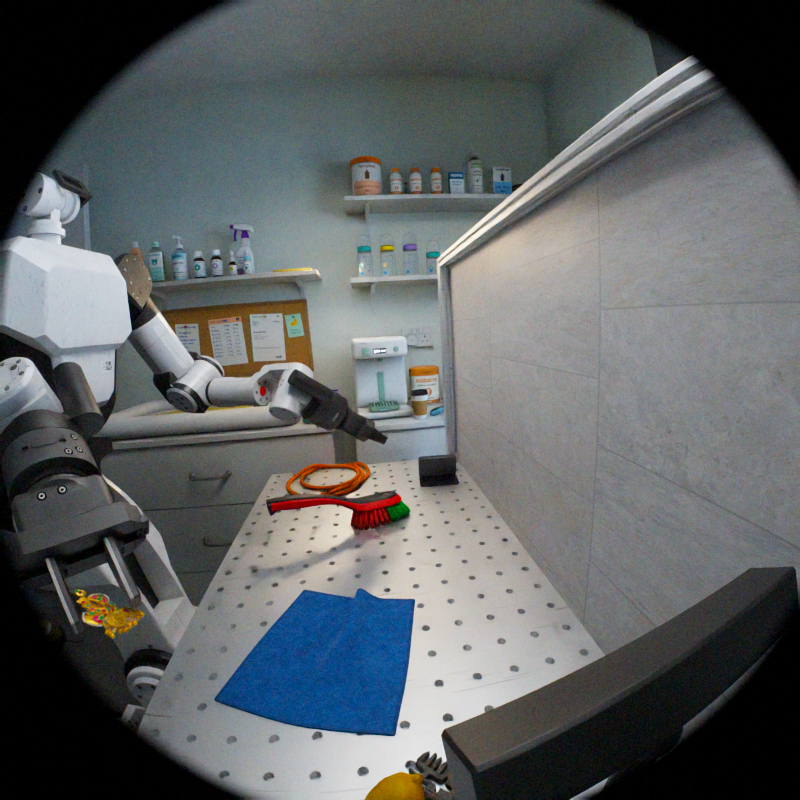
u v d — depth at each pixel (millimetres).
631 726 99
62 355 477
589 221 446
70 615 236
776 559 239
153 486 1247
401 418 1444
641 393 388
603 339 446
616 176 385
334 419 854
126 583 277
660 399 361
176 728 378
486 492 968
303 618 581
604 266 429
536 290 605
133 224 1531
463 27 1261
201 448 1248
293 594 643
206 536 1303
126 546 321
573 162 412
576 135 1473
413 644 524
